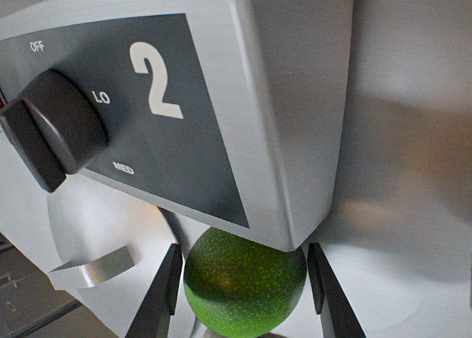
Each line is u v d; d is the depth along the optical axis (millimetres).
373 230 160
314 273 147
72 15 94
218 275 140
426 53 129
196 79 86
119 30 87
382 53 139
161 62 88
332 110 124
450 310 146
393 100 141
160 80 93
